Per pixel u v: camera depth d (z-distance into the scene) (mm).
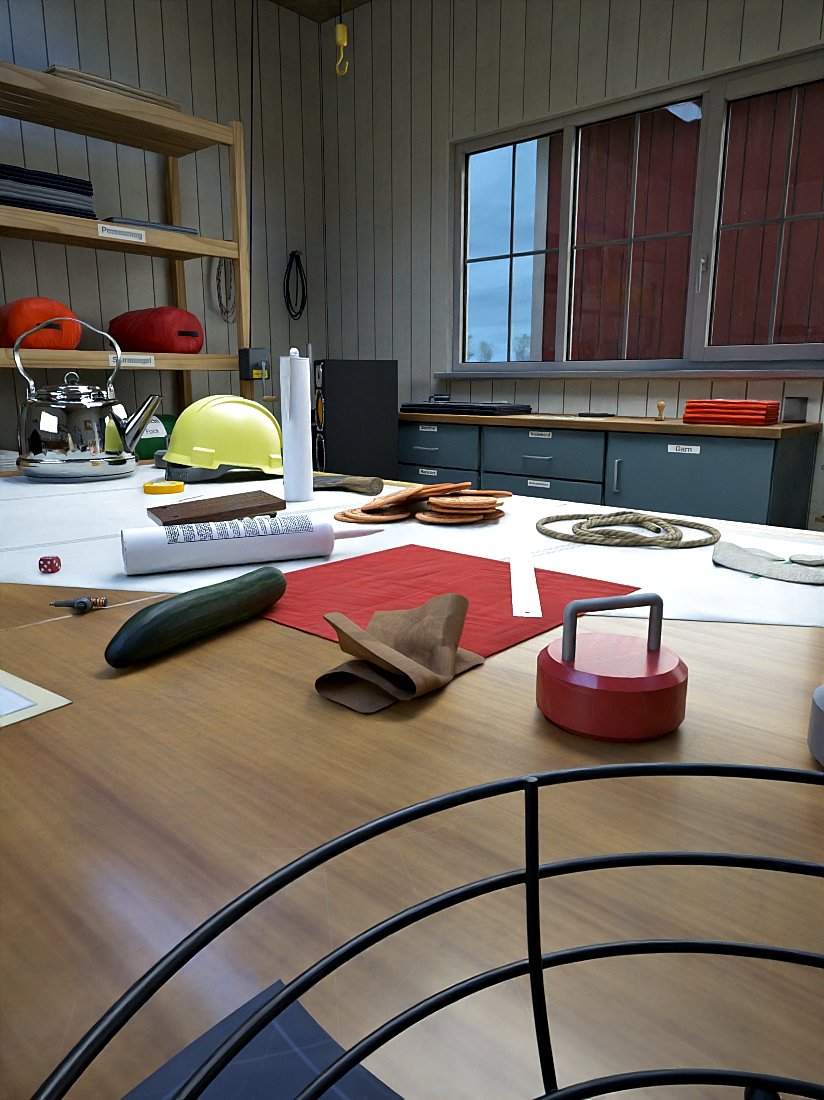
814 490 2974
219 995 253
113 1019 128
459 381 4054
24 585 760
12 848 333
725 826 350
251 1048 231
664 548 933
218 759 412
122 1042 235
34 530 1038
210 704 482
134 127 3275
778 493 2677
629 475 2948
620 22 3181
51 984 258
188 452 1503
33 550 915
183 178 3824
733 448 2668
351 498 1327
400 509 1151
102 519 1121
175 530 800
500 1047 234
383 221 4227
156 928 284
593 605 445
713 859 221
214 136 3278
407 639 546
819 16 2710
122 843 337
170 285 3856
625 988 257
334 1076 178
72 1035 238
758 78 2891
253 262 4202
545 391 3711
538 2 3410
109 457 1546
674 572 816
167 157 3700
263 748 424
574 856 328
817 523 2986
